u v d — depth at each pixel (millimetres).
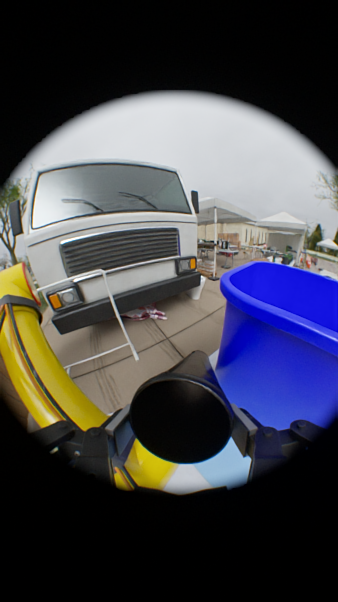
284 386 75
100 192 1380
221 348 171
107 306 1107
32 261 573
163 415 74
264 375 96
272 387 88
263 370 96
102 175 940
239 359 124
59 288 795
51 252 668
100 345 1292
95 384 813
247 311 87
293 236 4439
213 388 51
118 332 1531
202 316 1773
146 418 59
